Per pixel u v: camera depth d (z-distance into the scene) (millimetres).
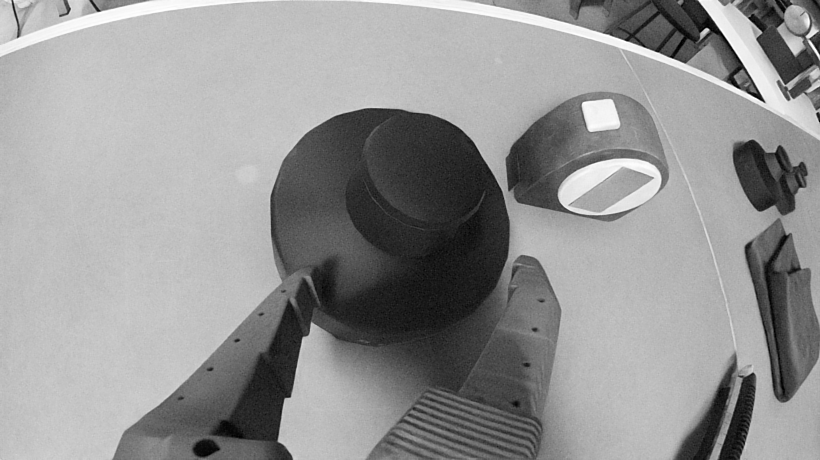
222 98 182
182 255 150
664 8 1243
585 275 210
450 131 121
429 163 113
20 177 128
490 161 218
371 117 154
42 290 119
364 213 125
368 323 126
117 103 162
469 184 116
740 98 446
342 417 148
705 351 224
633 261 227
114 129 157
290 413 142
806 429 255
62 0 869
